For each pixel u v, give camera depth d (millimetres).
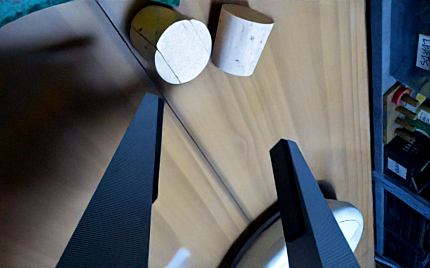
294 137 229
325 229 97
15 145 126
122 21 125
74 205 155
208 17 144
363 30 212
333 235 97
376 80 1105
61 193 148
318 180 282
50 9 110
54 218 153
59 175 143
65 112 130
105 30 123
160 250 209
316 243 92
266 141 213
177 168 181
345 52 212
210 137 183
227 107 178
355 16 200
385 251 2244
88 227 67
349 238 285
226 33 138
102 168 153
